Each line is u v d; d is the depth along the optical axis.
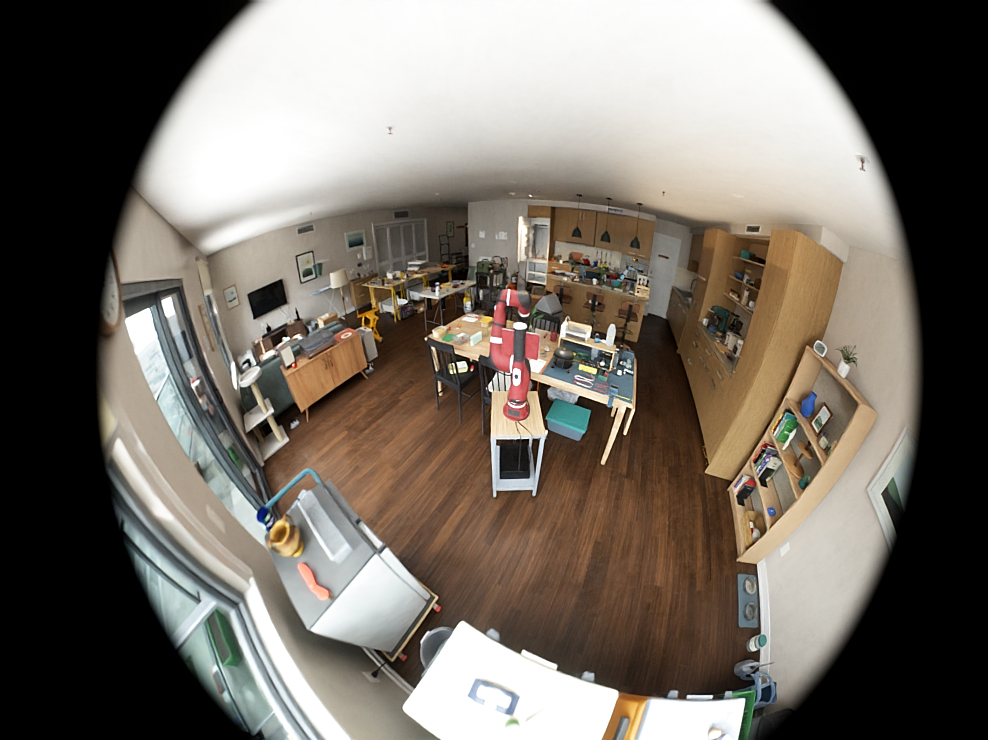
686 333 3.828
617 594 1.239
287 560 0.525
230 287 2.608
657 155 1.208
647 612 1.083
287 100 0.359
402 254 7.067
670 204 2.808
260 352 3.414
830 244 0.576
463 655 0.515
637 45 0.321
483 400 2.356
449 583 1.335
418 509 1.793
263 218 1.929
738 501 1.536
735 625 0.740
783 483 1.101
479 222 6.984
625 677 0.752
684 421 2.679
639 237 5.087
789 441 1.159
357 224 5.240
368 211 5.401
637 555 1.457
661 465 2.157
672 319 5.140
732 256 2.508
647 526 1.645
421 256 7.851
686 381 3.457
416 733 0.336
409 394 3.048
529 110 0.953
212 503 0.405
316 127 0.668
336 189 2.128
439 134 1.260
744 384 1.591
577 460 2.282
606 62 0.455
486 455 2.324
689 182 1.511
